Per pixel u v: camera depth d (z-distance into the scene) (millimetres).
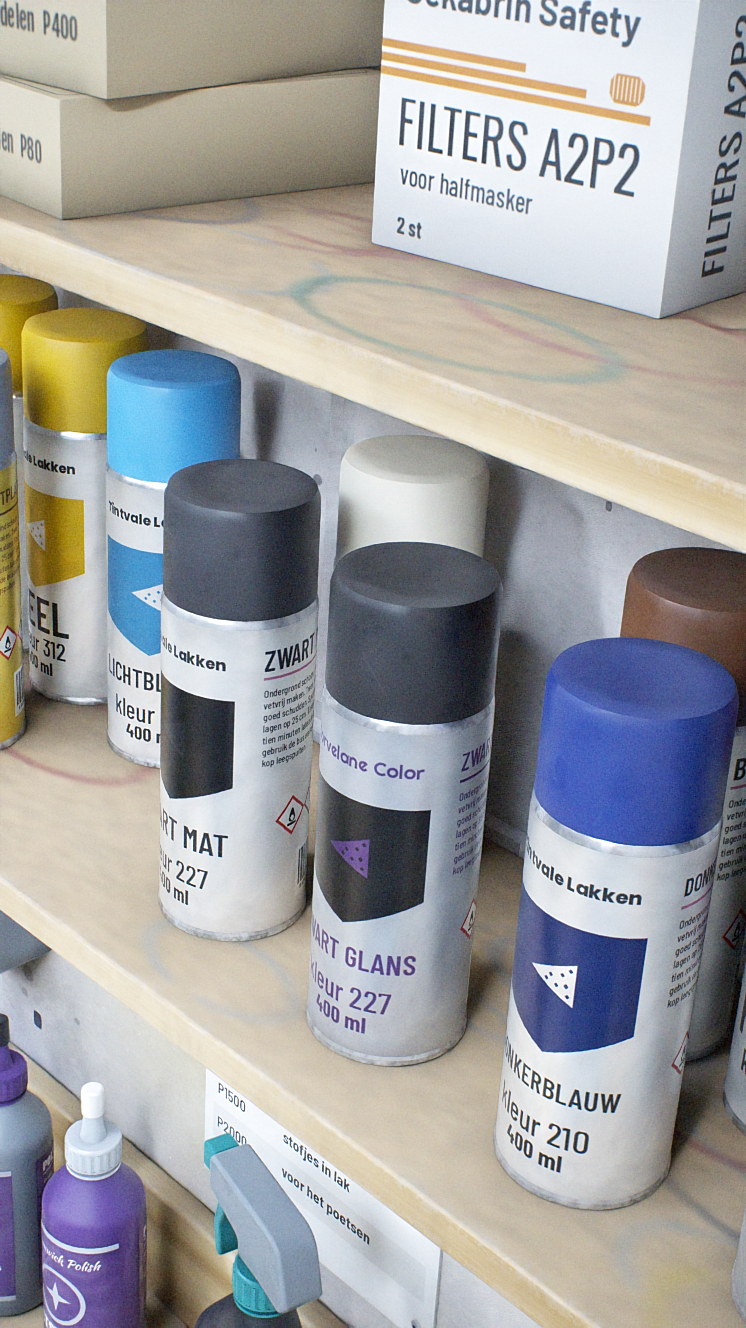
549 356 581
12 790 915
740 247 649
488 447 549
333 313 611
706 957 732
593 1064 646
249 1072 737
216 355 954
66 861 861
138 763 943
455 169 662
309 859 873
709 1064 753
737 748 690
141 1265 1142
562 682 607
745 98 619
